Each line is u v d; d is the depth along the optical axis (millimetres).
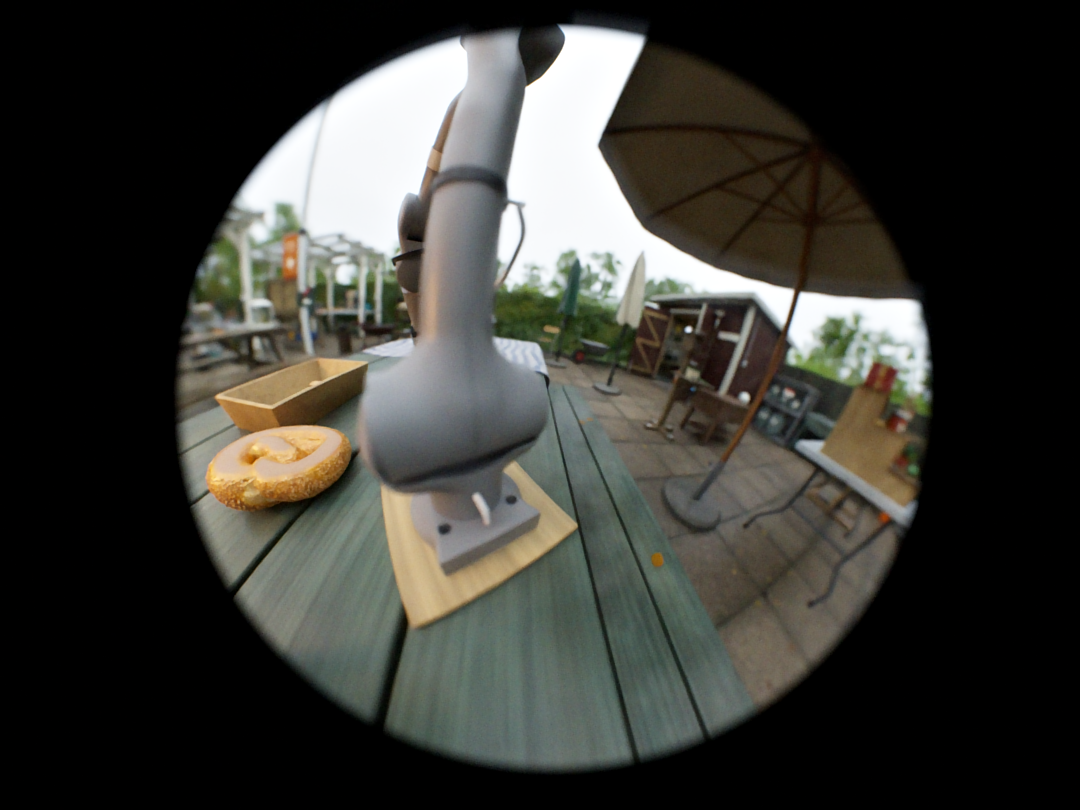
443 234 69
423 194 138
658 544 417
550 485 219
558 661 64
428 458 81
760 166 337
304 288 1061
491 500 133
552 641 76
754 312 2260
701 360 3264
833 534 654
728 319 2762
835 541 592
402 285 207
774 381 3018
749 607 420
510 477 194
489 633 74
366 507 125
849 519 746
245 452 68
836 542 581
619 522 483
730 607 445
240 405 92
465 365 91
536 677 54
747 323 2360
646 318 4546
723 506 1072
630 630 222
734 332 2648
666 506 1060
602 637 80
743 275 1257
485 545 111
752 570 590
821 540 641
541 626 85
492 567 113
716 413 1799
